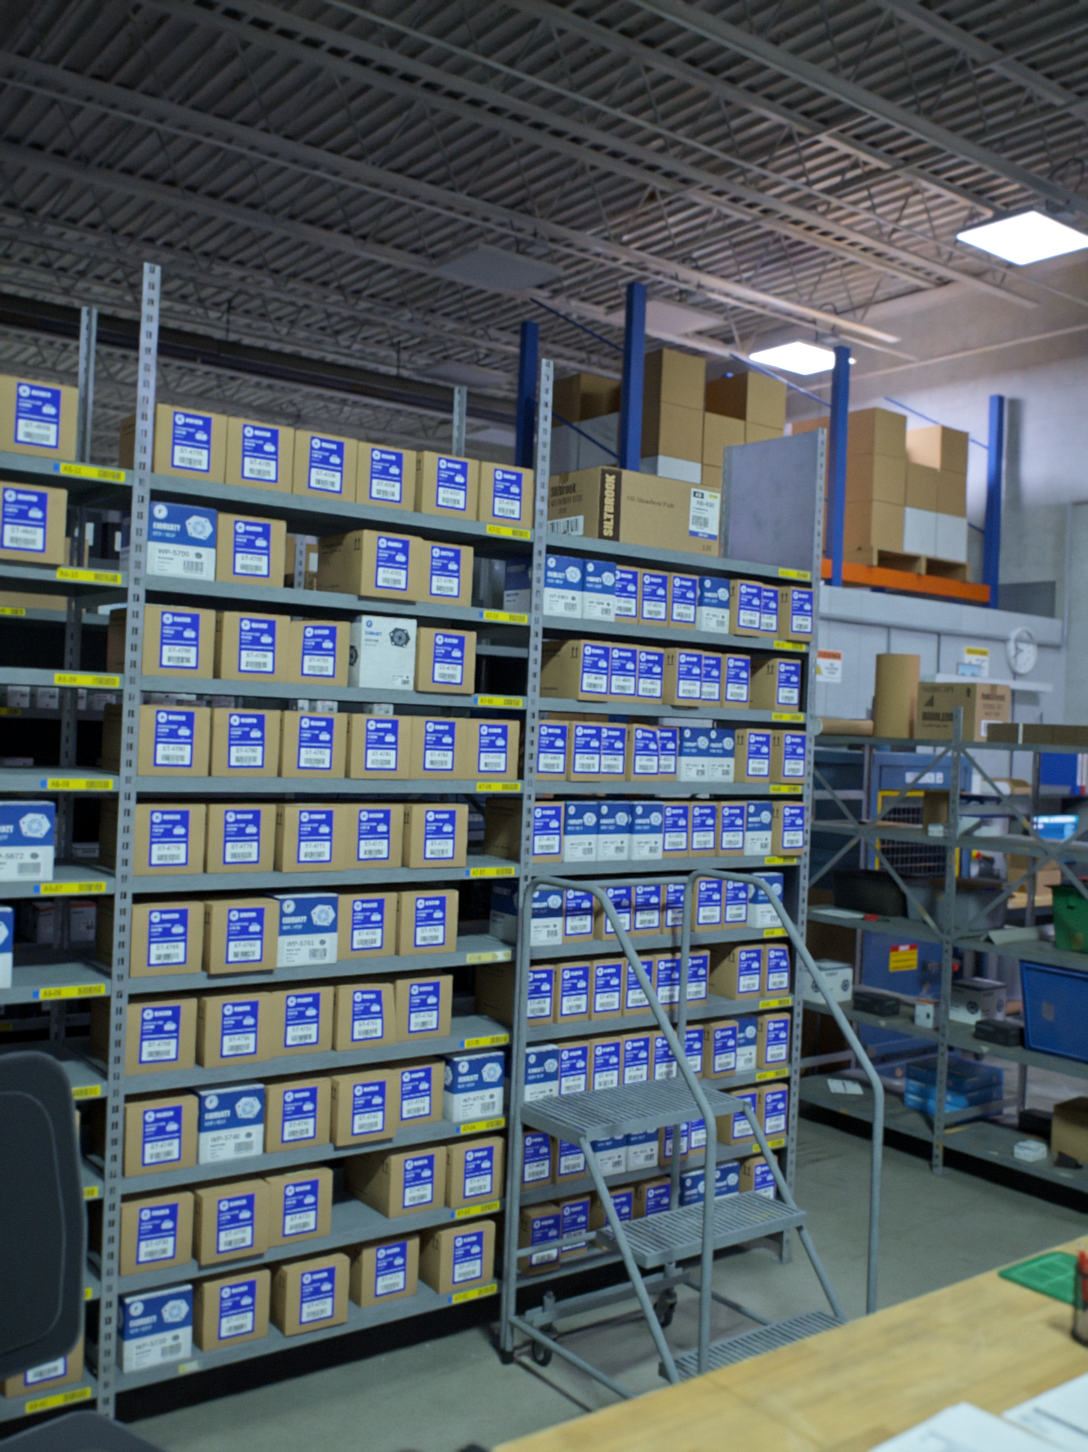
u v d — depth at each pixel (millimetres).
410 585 3496
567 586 3837
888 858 7593
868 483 8591
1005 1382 1666
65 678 2988
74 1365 3055
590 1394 3504
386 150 7084
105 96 7296
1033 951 5159
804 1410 1580
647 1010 4056
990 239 7001
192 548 3169
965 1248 4622
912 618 8034
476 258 7660
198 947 3197
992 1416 1579
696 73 6850
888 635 7904
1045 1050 5144
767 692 4414
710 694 4205
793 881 4488
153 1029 3158
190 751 3194
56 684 2977
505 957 3730
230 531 3234
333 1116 3423
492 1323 3901
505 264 7741
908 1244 4642
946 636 8236
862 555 8591
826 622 7576
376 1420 3324
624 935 3330
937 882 5822
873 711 6115
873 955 6837
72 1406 3314
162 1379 3157
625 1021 4000
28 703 4400
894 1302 4155
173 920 3158
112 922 3206
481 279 8025
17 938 4499
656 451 7477
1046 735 5146
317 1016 3420
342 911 3451
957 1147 5351
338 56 6885
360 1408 3379
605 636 4475
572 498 4025
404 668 3513
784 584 4560
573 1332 3864
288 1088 3352
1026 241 7003
